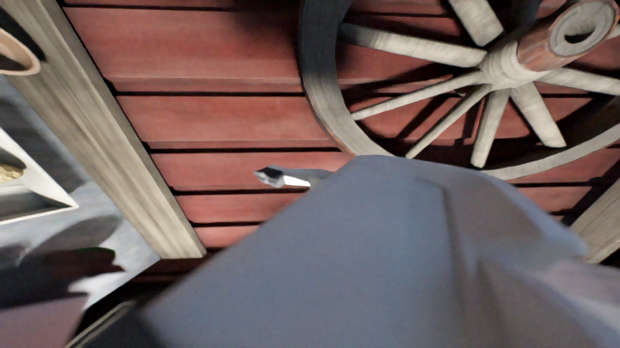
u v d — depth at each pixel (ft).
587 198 1.277
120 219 1.023
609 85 0.717
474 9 0.569
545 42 0.501
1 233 0.637
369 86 0.863
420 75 0.803
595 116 0.861
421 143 0.806
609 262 1.780
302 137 0.927
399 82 0.840
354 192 0.178
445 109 0.890
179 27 0.673
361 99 0.844
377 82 0.836
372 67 0.776
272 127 0.891
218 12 0.656
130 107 0.809
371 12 0.719
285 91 0.854
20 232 0.677
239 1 0.681
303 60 0.590
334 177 0.212
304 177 0.277
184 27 0.673
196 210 1.143
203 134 0.891
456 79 0.666
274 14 0.668
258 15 0.667
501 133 0.975
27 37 0.606
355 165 0.249
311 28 0.547
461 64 0.672
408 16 0.731
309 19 0.536
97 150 0.825
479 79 0.685
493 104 0.737
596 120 0.849
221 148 0.989
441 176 0.217
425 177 0.222
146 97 0.791
